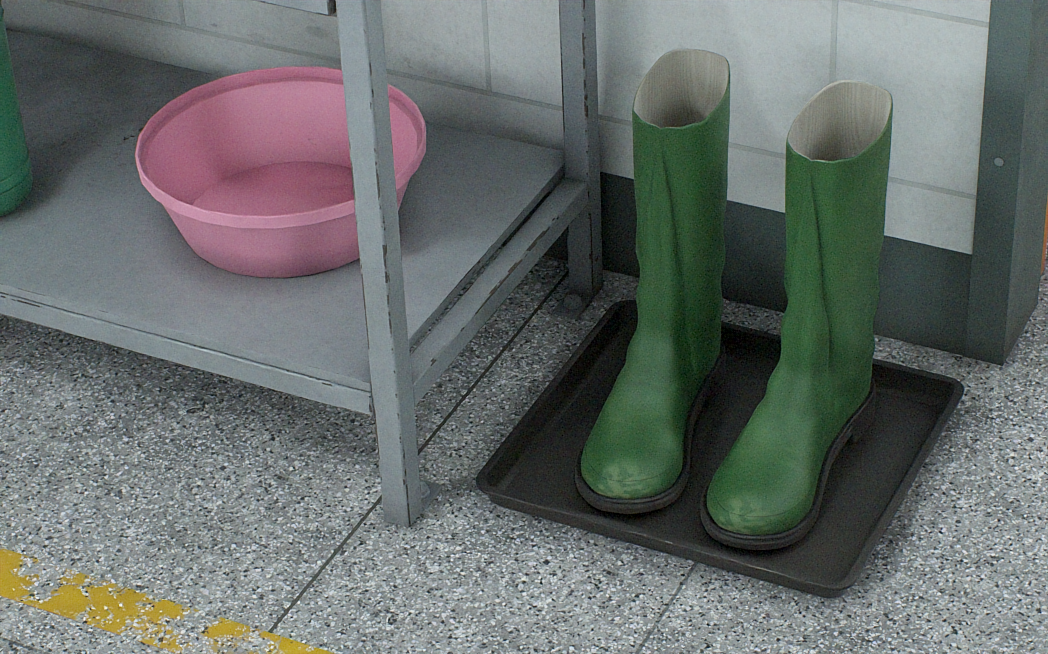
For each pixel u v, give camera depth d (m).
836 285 2.481
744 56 2.661
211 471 2.635
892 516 2.486
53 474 2.643
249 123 2.770
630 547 2.509
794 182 2.430
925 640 2.383
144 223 2.710
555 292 2.872
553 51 2.770
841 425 2.589
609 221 2.863
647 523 2.533
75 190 2.770
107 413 2.724
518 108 2.835
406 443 2.493
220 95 2.751
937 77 2.569
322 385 2.492
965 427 2.641
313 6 2.236
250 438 2.678
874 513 2.531
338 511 2.574
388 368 2.436
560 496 2.573
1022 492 2.552
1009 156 2.579
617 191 2.834
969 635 2.386
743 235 2.788
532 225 2.698
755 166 2.731
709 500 2.502
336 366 2.486
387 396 2.457
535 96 2.815
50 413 2.728
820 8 2.587
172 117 2.715
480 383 2.739
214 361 2.543
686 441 2.605
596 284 2.854
